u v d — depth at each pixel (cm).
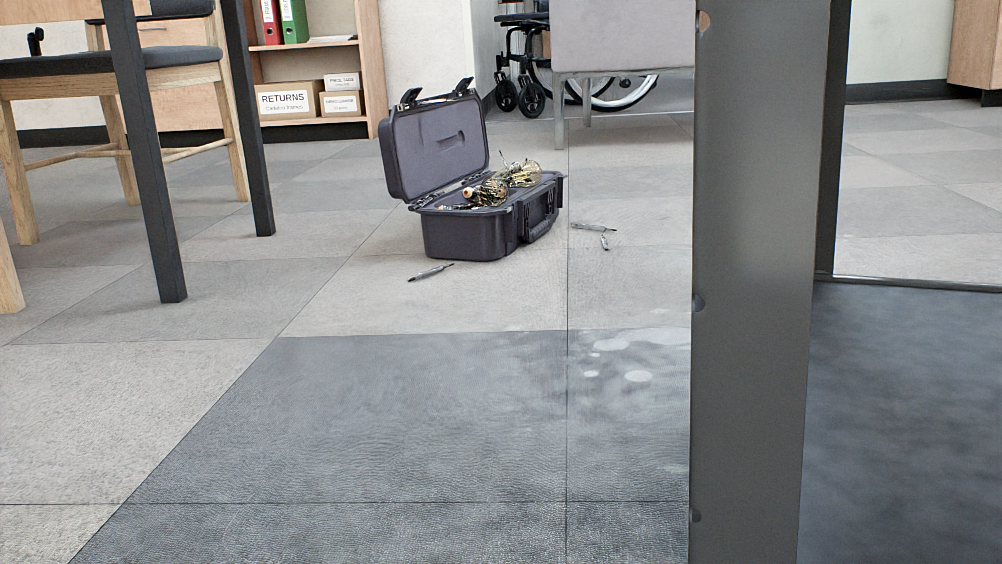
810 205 34.9
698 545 42.2
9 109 210.1
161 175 155.0
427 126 186.3
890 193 212.0
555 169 277.1
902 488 50.6
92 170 344.8
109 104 250.1
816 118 33.8
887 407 60.8
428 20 403.6
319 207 241.0
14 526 88.1
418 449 98.7
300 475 94.6
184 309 156.5
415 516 85.2
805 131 34.1
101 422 111.4
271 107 391.3
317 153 351.3
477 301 150.1
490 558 77.7
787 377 37.6
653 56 295.3
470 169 206.2
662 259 168.2
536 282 158.8
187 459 99.9
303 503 88.9
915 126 318.2
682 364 117.6
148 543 83.6
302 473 95.0
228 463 98.4
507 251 177.5
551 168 279.5
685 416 102.5
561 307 144.1
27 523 88.5
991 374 65.0
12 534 86.7
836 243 171.4
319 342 135.2
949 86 391.4
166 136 397.5
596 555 77.1
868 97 396.2
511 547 79.1
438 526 83.2
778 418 38.4
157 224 155.6
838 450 55.4
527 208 181.5
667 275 157.8
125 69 146.9
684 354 121.0
